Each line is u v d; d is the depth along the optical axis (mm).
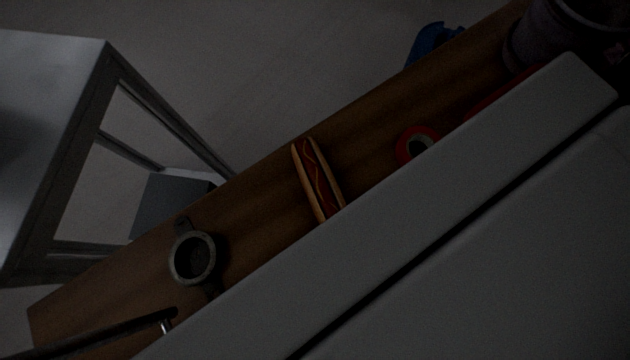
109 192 1332
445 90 417
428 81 423
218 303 86
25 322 1158
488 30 451
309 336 82
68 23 1690
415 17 1621
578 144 98
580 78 107
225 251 351
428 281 84
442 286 83
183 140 760
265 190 375
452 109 406
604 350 77
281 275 87
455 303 82
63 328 328
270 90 1490
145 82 558
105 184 1346
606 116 104
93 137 454
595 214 89
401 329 80
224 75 1531
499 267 84
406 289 84
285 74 1520
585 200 90
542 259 85
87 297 338
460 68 429
